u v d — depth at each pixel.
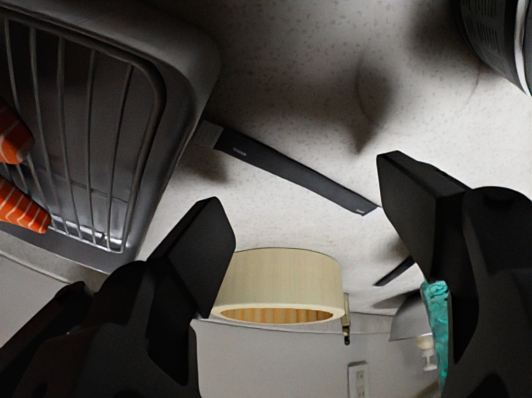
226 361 0.252
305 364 0.313
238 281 0.169
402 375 0.442
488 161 0.089
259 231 0.157
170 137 0.092
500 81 0.056
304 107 0.081
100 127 0.087
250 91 0.076
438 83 0.064
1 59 0.053
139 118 0.084
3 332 0.125
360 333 0.409
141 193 0.126
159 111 0.065
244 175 0.113
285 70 0.069
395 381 0.415
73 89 0.071
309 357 0.324
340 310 0.169
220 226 0.078
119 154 0.101
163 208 0.141
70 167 0.109
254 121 0.087
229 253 0.080
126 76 0.054
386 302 0.357
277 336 0.312
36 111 0.060
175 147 0.092
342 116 0.082
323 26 0.056
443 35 0.050
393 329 0.296
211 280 0.064
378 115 0.080
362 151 0.095
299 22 0.056
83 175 0.115
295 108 0.081
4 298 0.139
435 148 0.089
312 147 0.096
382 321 0.469
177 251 0.052
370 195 0.120
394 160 0.055
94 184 0.121
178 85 0.073
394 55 0.060
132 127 0.088
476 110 0.069
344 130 0.087
